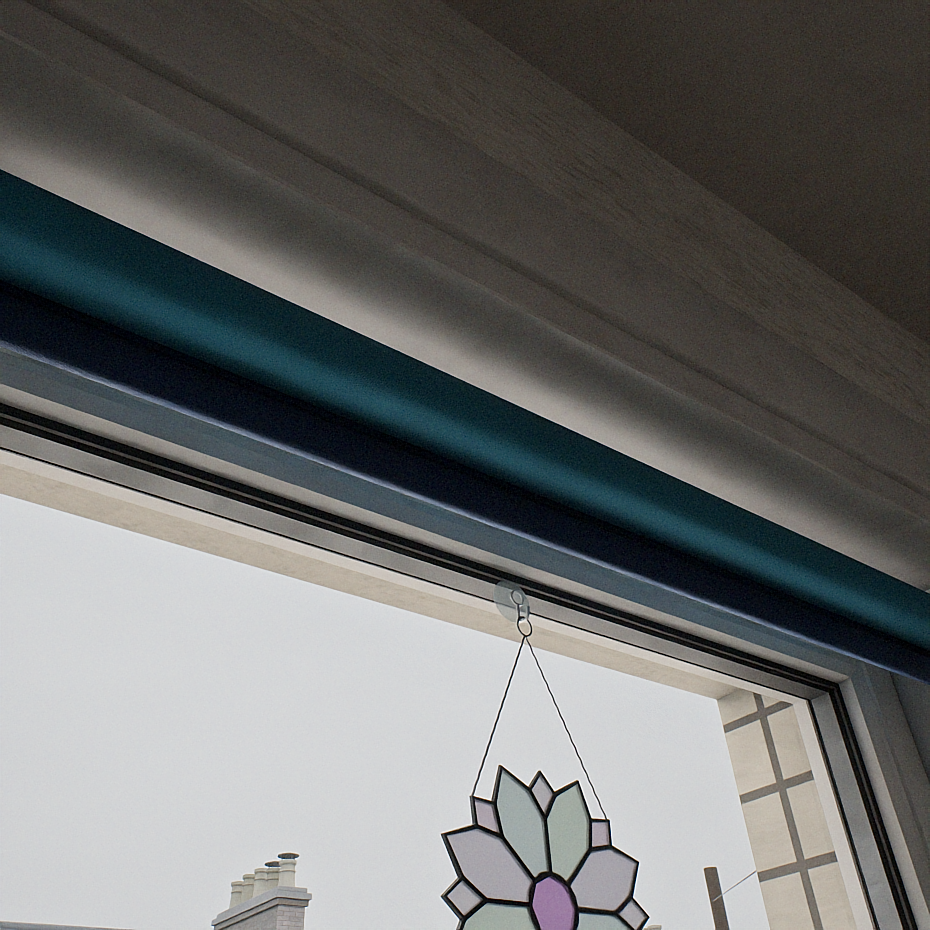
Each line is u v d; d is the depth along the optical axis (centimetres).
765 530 61.8
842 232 91.0
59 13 39.2
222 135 42.2
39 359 39.2
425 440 49.0
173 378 42.5
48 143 40.9
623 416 58.7
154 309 40.6
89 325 41.1
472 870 46.7
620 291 57.5
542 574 62.7
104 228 39.5
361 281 48.4
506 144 63.7
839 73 77.1
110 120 40.2
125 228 40.6
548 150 67.7
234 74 44.0
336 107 48.2
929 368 100.0
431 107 59.6
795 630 65.0
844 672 79.9
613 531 57.6
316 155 45.5
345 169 46.2
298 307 44.9
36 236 37.8
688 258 73.3
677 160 83.2
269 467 52.1
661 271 63.3
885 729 77.7
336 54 55.6
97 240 39.1
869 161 84.4
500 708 53.9
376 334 51.6
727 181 85.4
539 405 57.4
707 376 60.4
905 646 74.1
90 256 38.9
